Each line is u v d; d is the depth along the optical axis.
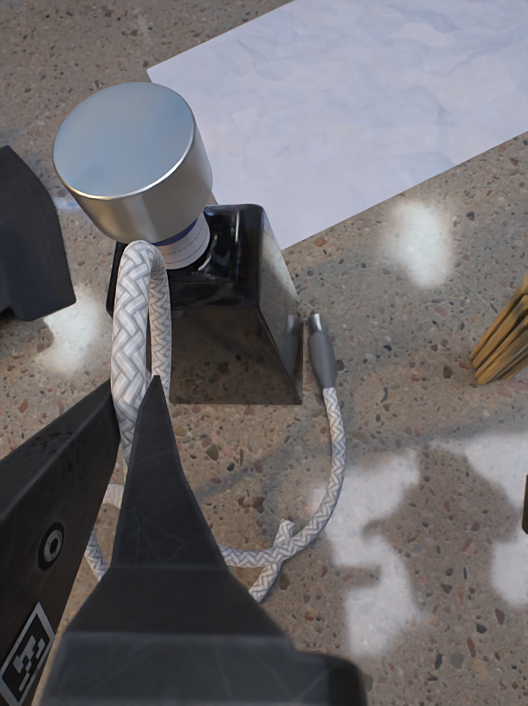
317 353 0.275
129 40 0.406
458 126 0.330
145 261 0.116
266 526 0.259
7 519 0.074
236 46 0.385
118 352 0.105
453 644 0.229
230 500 0.266
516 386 0.266
